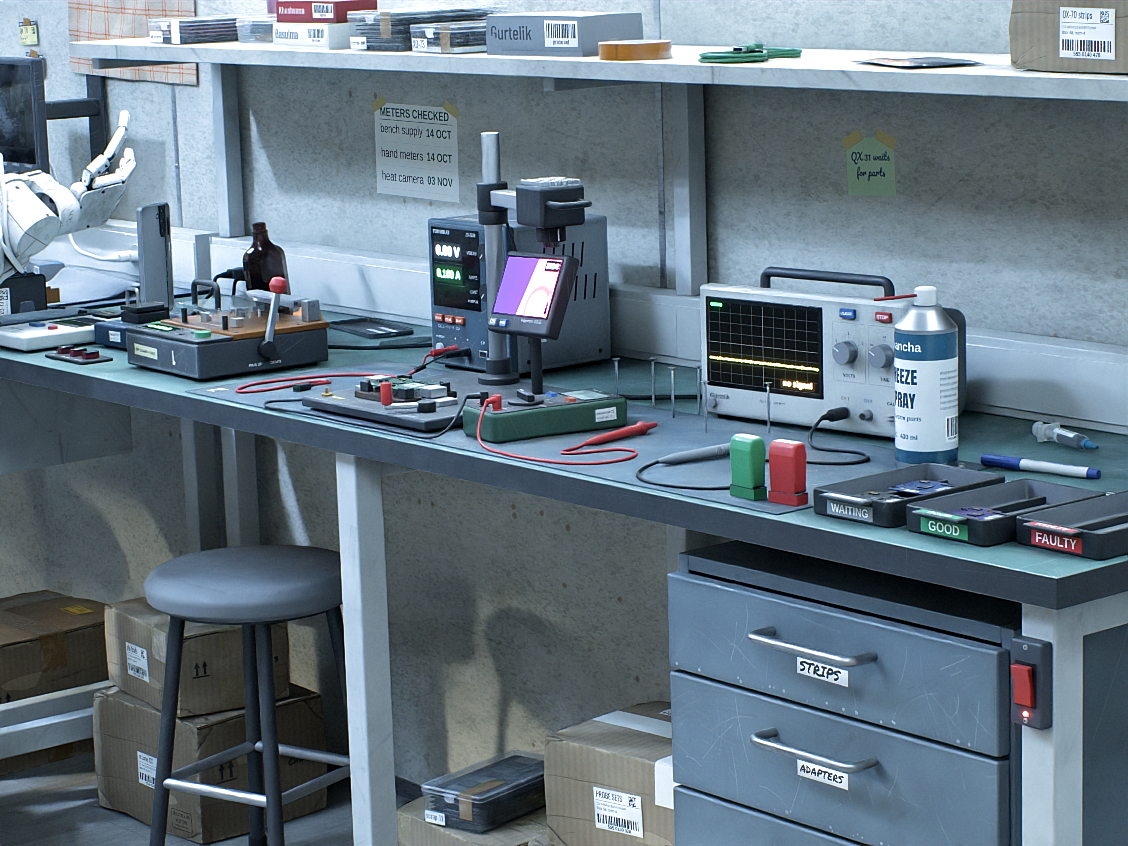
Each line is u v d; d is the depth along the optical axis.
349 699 3.416
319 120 4.314
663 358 3.697
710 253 3.674
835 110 3.463
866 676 2.727
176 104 4.620
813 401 3.180
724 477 2.951
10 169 4.661
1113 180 3.145
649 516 2.904
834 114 3.465
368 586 3.372
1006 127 3.255
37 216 3.954
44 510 5.160
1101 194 3.161
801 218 3.535
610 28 3.474
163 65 4.621
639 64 3.301
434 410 3.296
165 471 4.810
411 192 4.157
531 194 3.297
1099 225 3.170
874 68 3.046
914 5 3.338
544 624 4.057
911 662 2.678
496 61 3.505
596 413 3.227
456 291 3.666
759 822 2.878
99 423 4.543
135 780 4.297
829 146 3.480
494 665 4.164
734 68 3.178
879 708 2.720
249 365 3.700
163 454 4.808
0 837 4.263
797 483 2.798
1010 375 3.231
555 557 4.015
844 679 2.751
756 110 3.570
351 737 3.424
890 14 3.370
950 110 3.318
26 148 4.609
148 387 3.641
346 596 3.389
